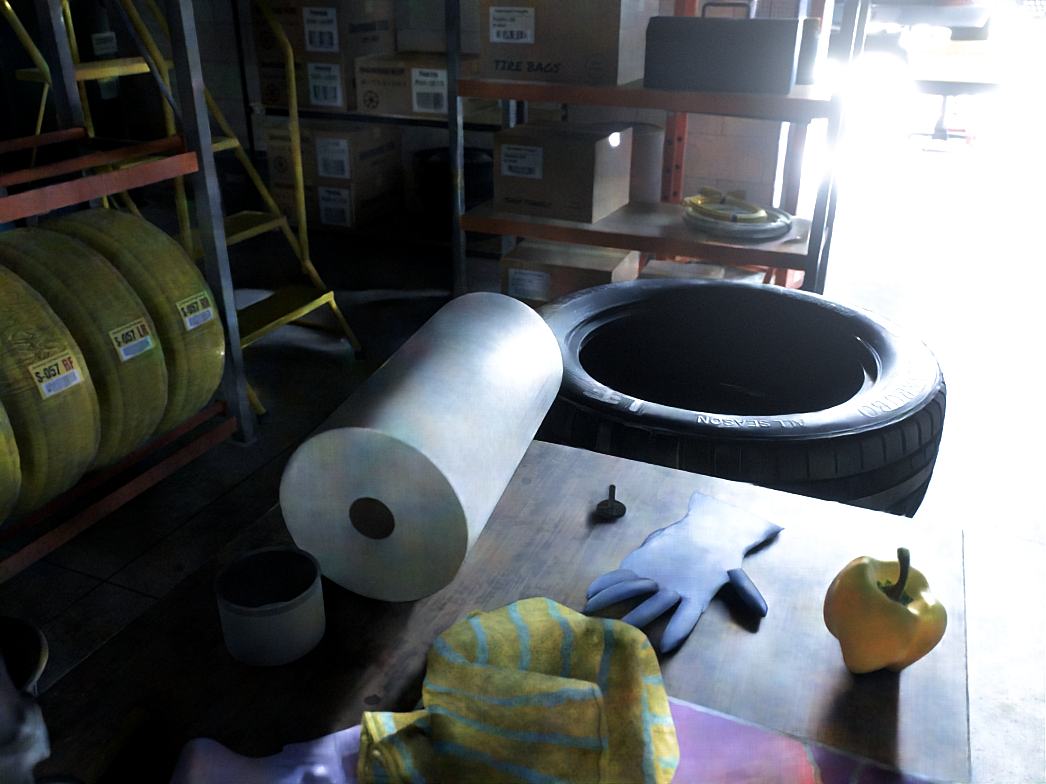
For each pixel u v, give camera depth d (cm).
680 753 62.4
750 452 101.9
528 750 59.8
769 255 263.1
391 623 74.9
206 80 509.3
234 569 72.9
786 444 102.5
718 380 161.3
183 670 69.8
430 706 62.9
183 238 261.7
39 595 203.4
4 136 256.5
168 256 228.5
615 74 264.7
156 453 262.9
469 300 97.7
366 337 345.9
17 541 222.4
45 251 207.6
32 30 454.4
